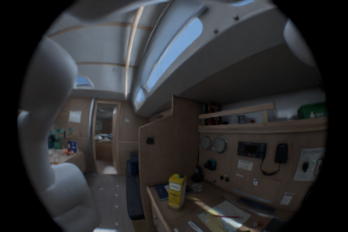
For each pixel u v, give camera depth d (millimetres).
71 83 56
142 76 830
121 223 511
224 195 414
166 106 1077
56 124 1041
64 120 1215
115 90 1425
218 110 784
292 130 161
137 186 979
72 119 1353
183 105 750
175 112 711
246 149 398
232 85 447
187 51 322
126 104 2074
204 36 226
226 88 499
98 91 1352
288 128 183
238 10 74
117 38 420
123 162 1923
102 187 1130
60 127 1129
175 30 287
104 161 2381
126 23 305
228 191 441
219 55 265
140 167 554
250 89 438
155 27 365
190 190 511
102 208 636
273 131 260
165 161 643
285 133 207
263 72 246
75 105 1407
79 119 1463
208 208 327
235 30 139
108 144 2620
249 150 380
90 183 1077
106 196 936
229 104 784
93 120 1650
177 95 705
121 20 271
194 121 793
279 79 225
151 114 1737
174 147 686
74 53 354
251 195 284
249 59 214
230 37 173
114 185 1336
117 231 356
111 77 981
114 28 318
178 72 446
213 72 365
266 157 287
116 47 511
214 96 663
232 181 442
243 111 433
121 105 2014
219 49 239
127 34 408
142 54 660
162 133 650
